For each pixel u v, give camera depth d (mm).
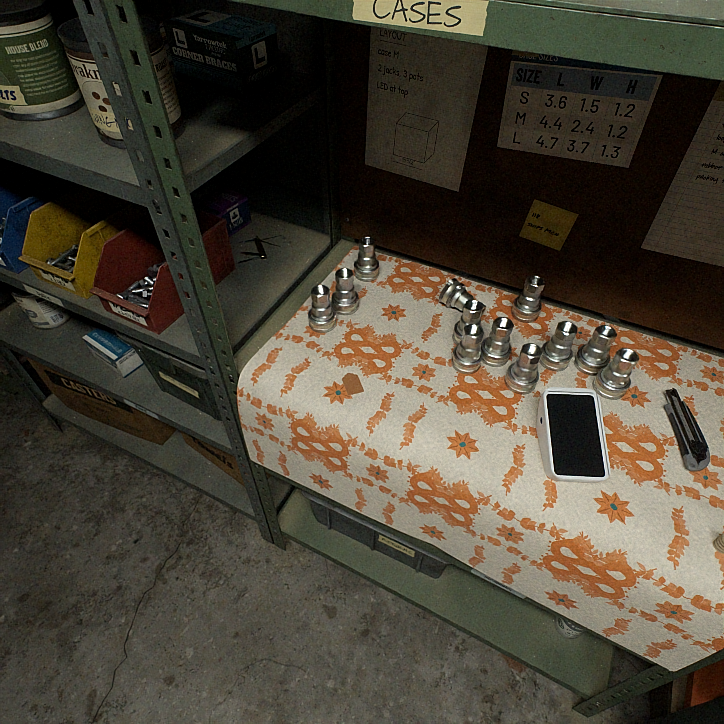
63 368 1336
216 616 1403
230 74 847
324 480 962
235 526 1572
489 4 365
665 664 814
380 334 975
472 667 1328
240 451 1152
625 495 753
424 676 1314
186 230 695
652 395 882
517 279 1037
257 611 1412
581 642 1244
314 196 1168
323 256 1165
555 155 843
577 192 867
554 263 975
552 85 778
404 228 1081
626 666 1336
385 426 829
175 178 635
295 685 1299
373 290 1061
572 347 956
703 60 334
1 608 1419
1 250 1042
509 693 1293
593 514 733
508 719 1258
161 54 706
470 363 891
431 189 989
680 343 970
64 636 1372
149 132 602
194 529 1565
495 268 1043
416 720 1254
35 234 1040
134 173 705
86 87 698
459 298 989
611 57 354
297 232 1204
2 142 761
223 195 1178
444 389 885
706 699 1090
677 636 747
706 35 325
